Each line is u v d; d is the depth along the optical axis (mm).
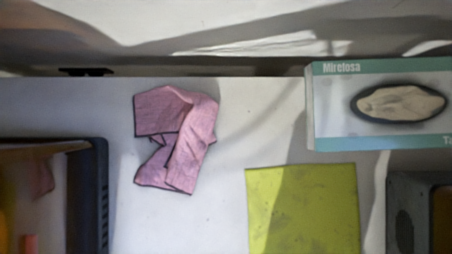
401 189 754
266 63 1003
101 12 542
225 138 865
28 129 865
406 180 733
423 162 865
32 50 824
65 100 865
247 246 865
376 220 865
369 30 647
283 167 863
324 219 863
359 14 552
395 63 572
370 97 555
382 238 865
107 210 848
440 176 737
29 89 865
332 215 863
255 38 708
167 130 845
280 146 865
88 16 562
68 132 865
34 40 724
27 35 683
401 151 865
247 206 865
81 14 552
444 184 646
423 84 572
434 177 723
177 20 584
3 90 865
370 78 572
